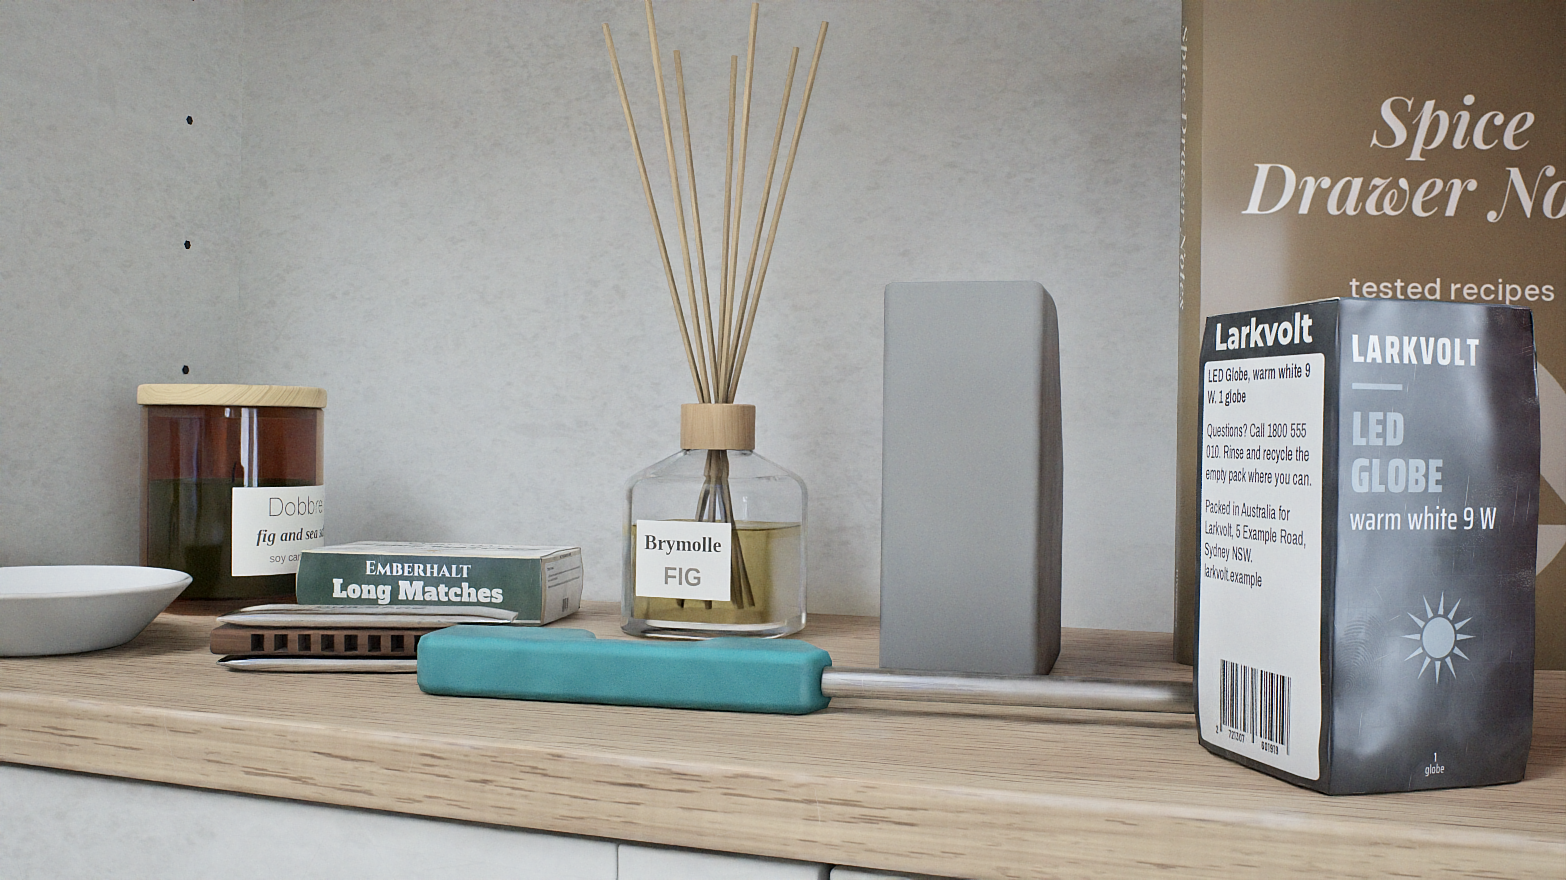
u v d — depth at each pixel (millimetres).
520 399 737
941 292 463
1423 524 345
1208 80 534
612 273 719
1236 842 326
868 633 617
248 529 639
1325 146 533
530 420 735
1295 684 351
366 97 767
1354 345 340
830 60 681
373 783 403
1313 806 333
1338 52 532
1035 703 424
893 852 353
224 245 784
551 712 435
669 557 584
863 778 358
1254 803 335
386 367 763
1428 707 346
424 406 756
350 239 771
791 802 362
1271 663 359
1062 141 645
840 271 680
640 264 714
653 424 712
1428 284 532
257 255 791
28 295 663
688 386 706
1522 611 354
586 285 724
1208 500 388
